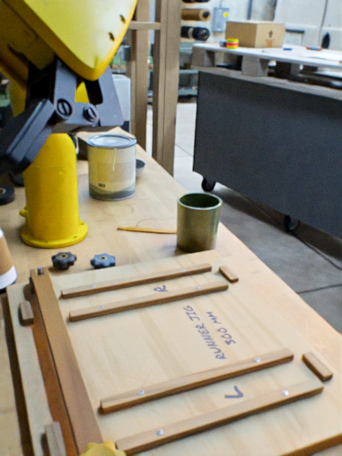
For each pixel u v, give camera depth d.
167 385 0.521
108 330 0.619
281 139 2.820
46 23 0.218
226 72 2.953
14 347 0.609
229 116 3.136
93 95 0.261
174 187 1.155
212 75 3.176
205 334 0.619
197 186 3.791
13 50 0.249
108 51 0.245
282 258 2.761
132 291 0.704
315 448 0.476
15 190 1.099
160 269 0.765
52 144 0.782
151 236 0.910
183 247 0.853
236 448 0.462
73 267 0.795
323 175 2.635
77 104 0.238
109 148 1.004
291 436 0.477
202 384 0.533
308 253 2.829
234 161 3.199
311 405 0.515
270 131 2.875
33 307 0.659
